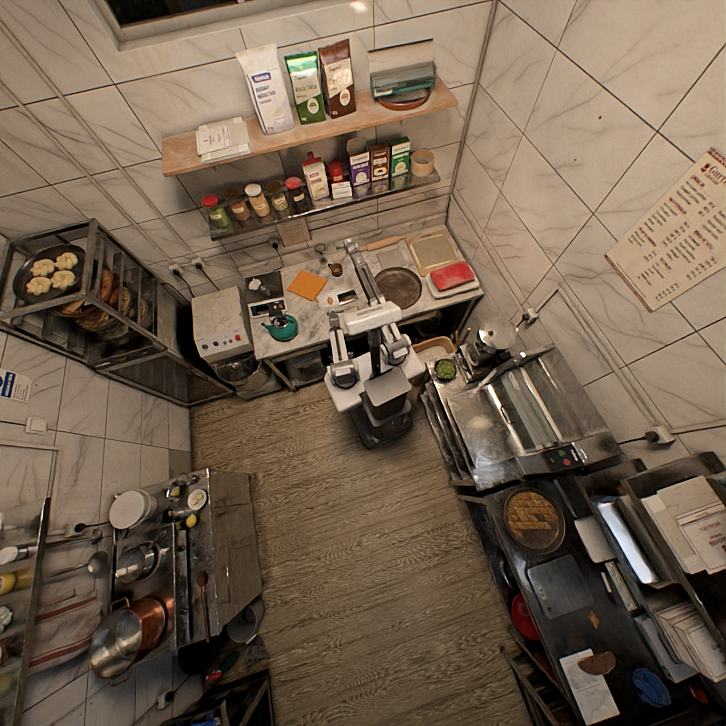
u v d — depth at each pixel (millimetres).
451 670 2014
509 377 1642
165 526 1656
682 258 937
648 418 1195
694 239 894
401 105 1371
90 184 1518
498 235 1823
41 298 1513
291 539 2384
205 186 1687
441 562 2262
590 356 1404
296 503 2488
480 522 2180
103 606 1563
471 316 2496
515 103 1406
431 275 2075
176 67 1239
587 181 1171
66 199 1548
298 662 2078
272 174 1735
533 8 1183
